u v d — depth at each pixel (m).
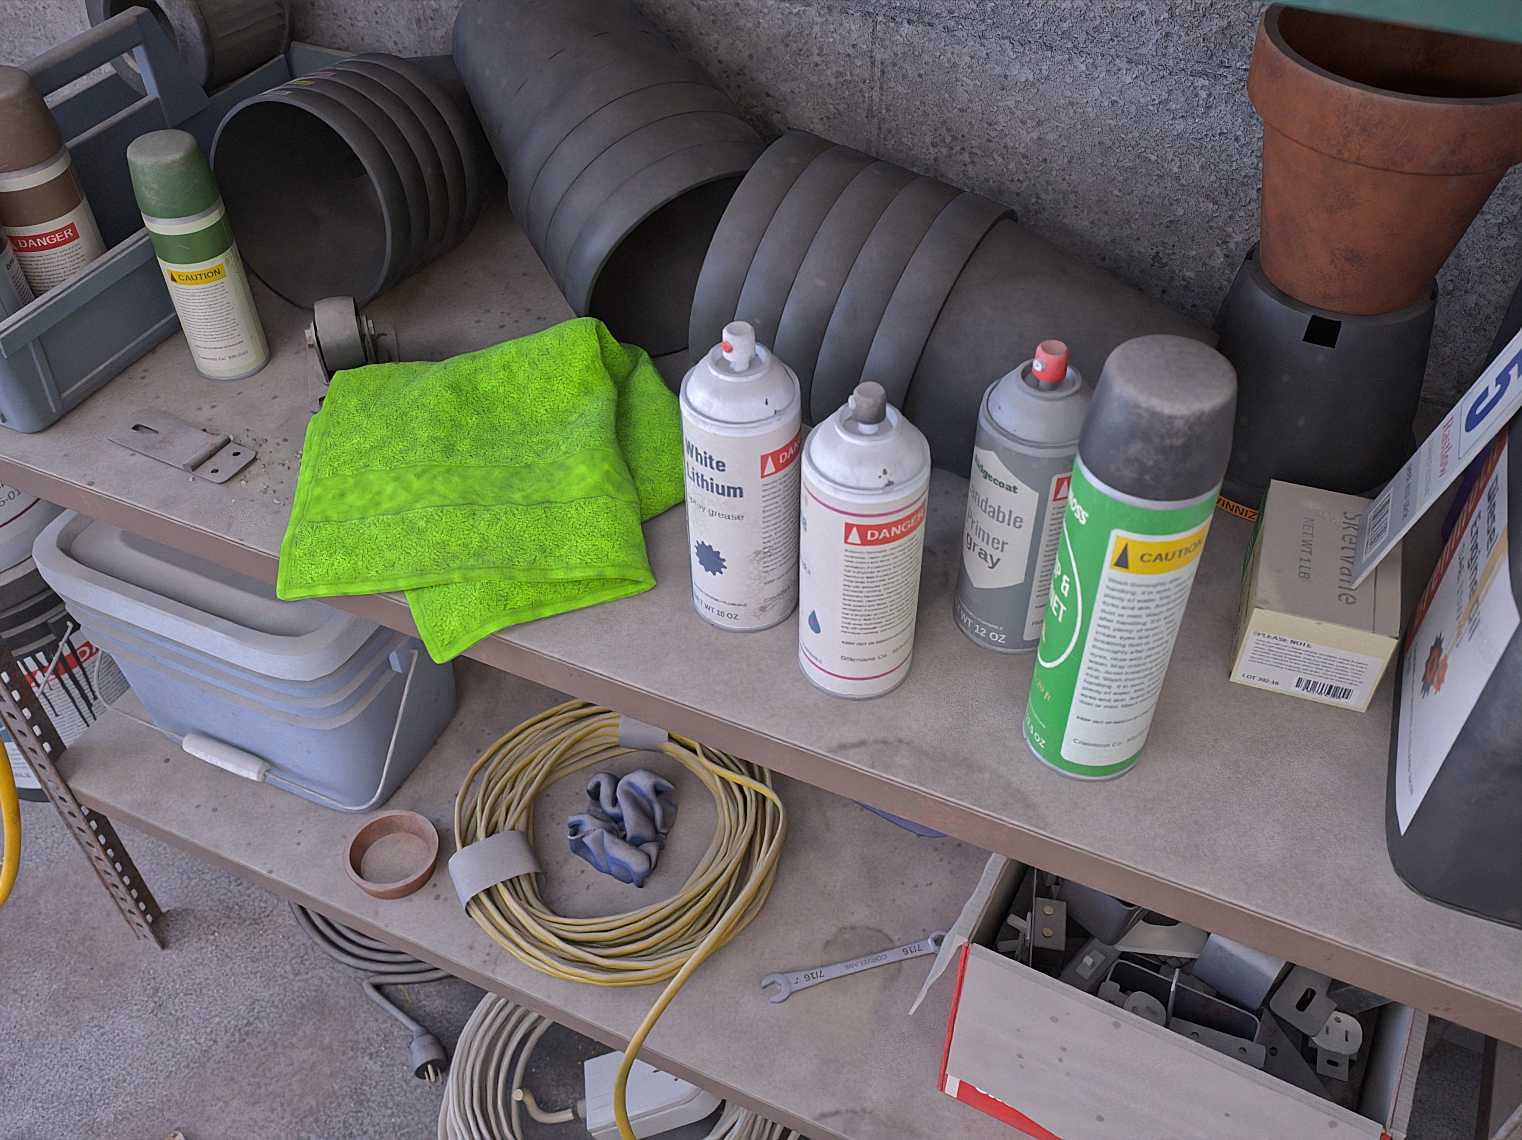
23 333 0.889
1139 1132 0.937
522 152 0.921
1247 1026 0.937
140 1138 1.365
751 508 0.742
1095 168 0.975
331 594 0.835
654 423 0.905
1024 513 0.721
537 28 0.940
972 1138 1.057
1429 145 0.684
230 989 1.480
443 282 1.082
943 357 0.797
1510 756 0.597
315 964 1.500
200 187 0.899
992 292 0.793
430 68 1.042
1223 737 0.751
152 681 1.244
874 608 0.722
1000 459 0.706
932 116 1.003
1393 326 0.789
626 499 0.845
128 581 1.155
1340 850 0.699
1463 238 0.897
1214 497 0.606
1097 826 0.711
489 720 1.357
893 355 0.801
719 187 1.018
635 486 0.862
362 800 1.257
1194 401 0.566
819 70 1.018
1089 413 0.602
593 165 0.883
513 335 1.030
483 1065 1.365
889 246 0.802
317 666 1.093
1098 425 0.593
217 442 0.925
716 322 0.846
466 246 1.120
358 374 0.932
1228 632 0.807
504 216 1.154
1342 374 0.805
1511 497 0.617
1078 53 0.928
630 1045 1.083
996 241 0.810
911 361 0.797
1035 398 0.689
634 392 0.931
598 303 0.988
